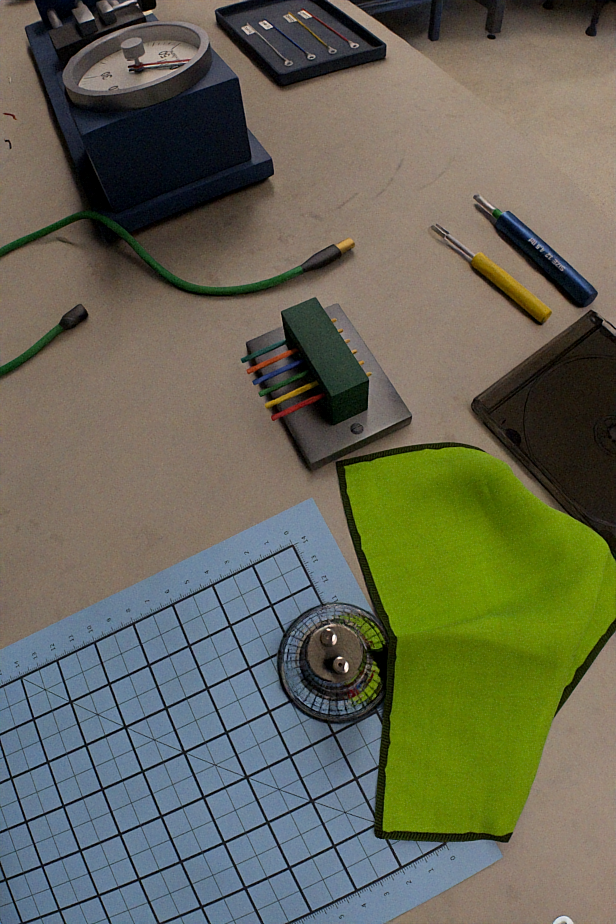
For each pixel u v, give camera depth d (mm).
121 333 381
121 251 413
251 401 354
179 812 262
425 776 262
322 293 385
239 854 254
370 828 256
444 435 338
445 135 451
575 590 272
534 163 434
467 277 385
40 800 265
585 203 414
